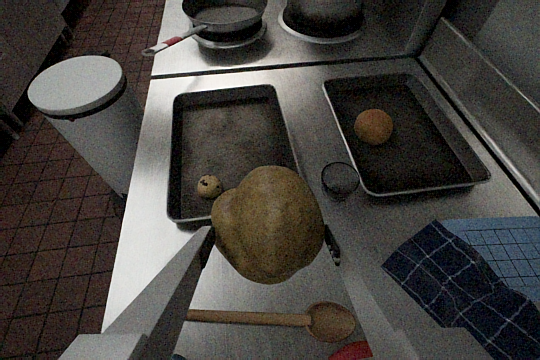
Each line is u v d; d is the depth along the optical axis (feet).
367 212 1.522
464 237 1.425
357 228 1.467
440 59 2.192
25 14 6.291
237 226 0.533
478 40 1.980
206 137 1.858
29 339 3.692
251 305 1.249
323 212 1.524
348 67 2.334
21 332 3.741
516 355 1.072
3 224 4.693
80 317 3.852
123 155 3.925
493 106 1.776
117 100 3.408
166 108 2.043
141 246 1.416
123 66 7.440
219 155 1.764
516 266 1.336
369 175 1.664
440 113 1.897
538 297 1.253
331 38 2.562
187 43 2.579
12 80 5.723
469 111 1.965
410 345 0.232
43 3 6.940
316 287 1.292
